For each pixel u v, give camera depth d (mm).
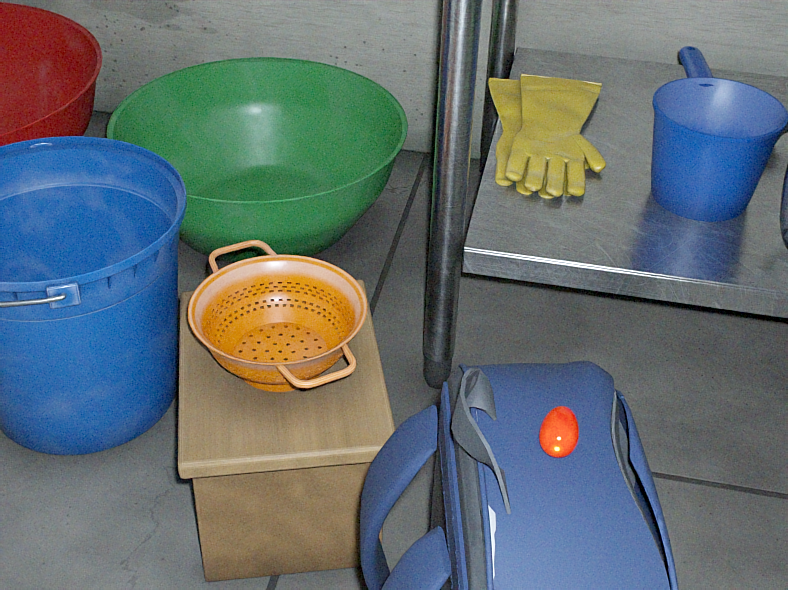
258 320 1096
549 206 1257
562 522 627
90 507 1163
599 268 1167
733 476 1224
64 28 1718
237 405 1021
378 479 768
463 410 639
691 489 1207
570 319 1444
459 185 1144
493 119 1644
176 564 1106
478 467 650
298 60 1687
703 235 1217
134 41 1775
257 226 1399
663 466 1234
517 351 1388
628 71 1547
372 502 768
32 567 1098
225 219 1391
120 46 1786
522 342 1403
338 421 1007
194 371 1057
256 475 1004
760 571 1119
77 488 1184
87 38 1670
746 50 1577
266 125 1716
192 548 1122
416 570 655
